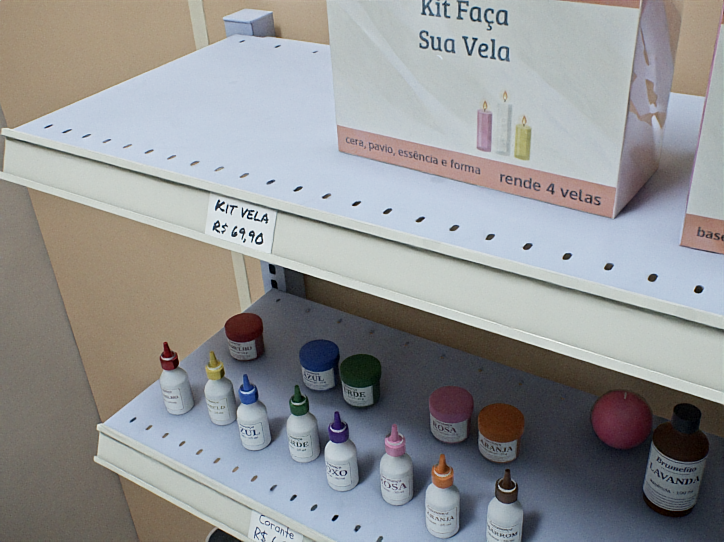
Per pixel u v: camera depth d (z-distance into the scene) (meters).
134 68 1.119
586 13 0.456
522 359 0.988
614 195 0.500
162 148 0.649
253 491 0.797
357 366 0.880
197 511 0.818
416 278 0.503
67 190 0.665
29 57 1.241
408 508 0.767
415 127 0.567
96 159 0.637
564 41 0.472
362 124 0.595
